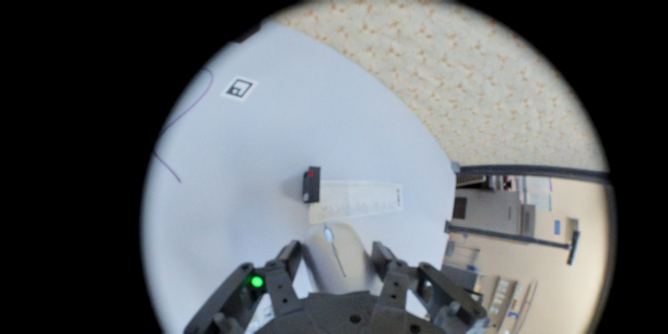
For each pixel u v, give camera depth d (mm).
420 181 403
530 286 1189
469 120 290
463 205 1145
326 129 201
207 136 70
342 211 251
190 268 75
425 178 420
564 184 840
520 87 100
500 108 190
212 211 103
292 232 196
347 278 100
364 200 280
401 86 250
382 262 103
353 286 98
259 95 103
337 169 232
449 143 440
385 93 266
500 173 426
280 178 170
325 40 110
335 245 111
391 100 284
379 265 109
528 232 811
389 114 288
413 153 367
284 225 186
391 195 328
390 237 345
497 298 1570
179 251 62
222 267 117
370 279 107
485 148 374
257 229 157
